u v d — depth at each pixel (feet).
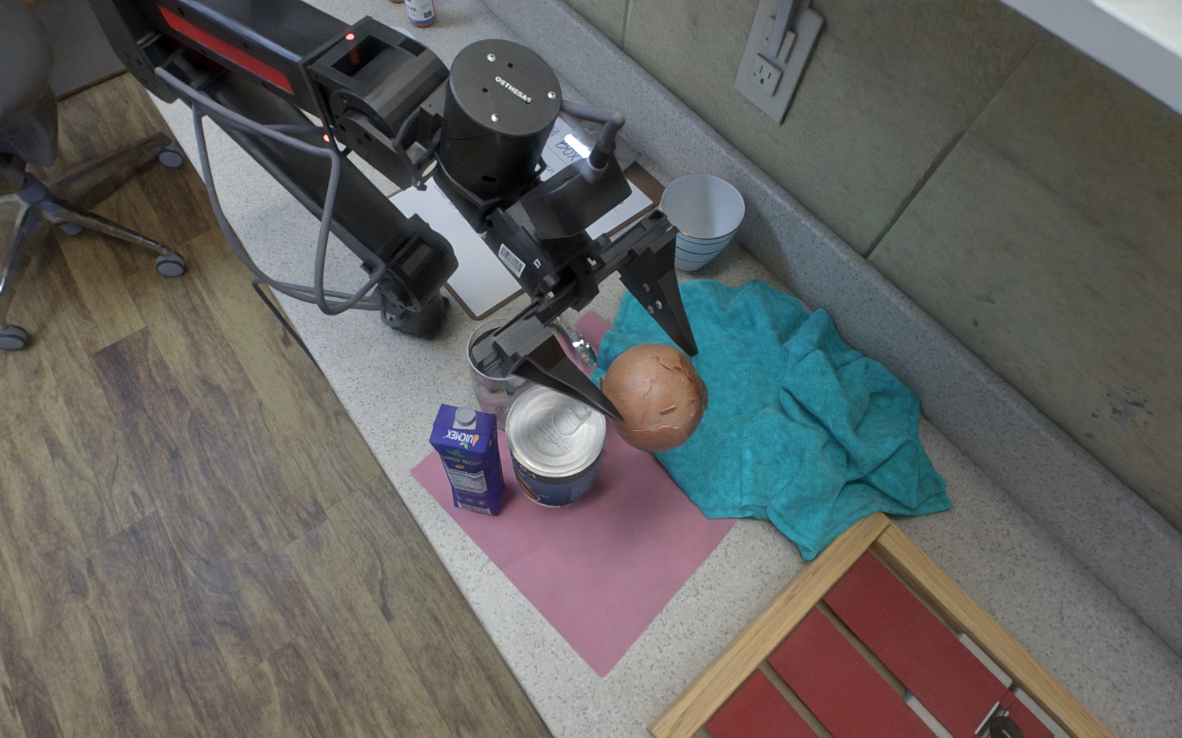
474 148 1.073
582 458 1.664
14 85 3.826
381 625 4.065
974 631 1.734
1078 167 1.387
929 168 1.685
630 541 1.920
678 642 1.793
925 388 2.057
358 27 1.250
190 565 4.206
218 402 4.759
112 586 4.132
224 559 4.230
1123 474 1.704
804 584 1.781
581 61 2.677
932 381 2.014
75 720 3.772
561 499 1.872
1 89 3.765
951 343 1.897
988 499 2.009
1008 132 1.468
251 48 1.267
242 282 5.267
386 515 4.397
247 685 3.885
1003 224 1.600
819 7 1.692
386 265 1.781
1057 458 1.777
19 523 4.305
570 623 1.807
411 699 3.873
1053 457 1.787
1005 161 1.510
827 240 2.070
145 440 4.605
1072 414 1.733
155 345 4.972
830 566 1.806
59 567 4.178
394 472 2.005
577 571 1.875
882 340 2.101
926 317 1.938
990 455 1.981
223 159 2.605
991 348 1.834
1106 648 1.810
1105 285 1.475
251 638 4.009
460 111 1.018
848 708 1.650
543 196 0.989
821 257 2.126
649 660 1.769
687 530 1.939
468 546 1.904
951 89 1.522
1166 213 1.296
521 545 1.906
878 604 1.772
